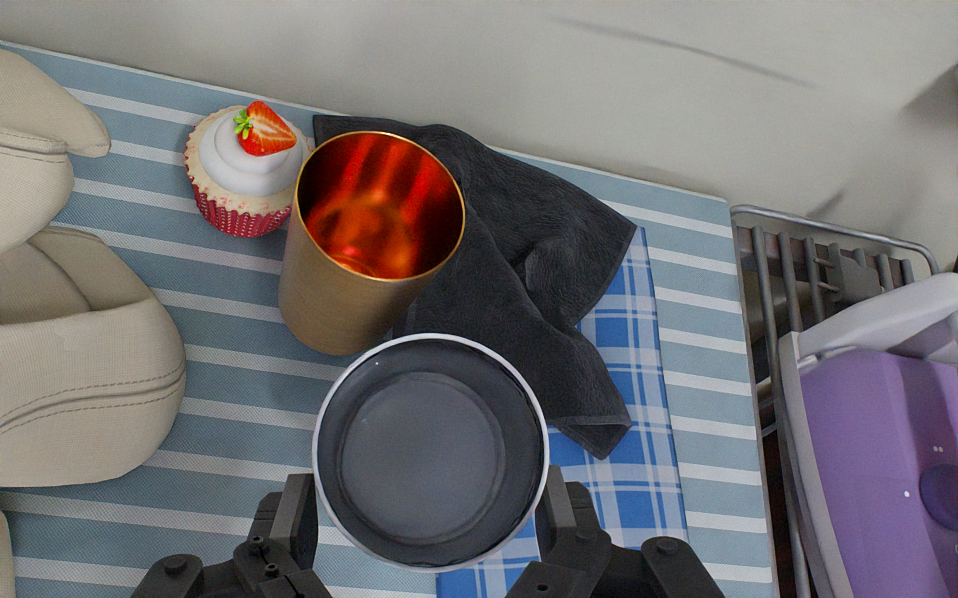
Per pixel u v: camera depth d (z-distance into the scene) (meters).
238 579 0.221
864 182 0.673
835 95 0.589
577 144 0.641
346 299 0.433
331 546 0.469
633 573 0.221
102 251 0.487
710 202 0.654
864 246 0.751
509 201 0.591
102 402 0.407
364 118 0.583
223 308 0.504
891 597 0.531
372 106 0.609
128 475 0.451
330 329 0.468
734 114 0.609
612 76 0.579
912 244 0.706
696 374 0.587
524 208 0.592
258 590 0.203
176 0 0.528
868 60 0.560
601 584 0.223
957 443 0.566
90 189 0.508
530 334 0.517
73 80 0.533
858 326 0.574
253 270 0.519
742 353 0.606
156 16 0.539
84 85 0.534
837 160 0.650
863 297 0.670
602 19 0.536
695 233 0.637
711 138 0.632
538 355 0.516
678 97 0.595
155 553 0.440
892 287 0.711
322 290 0.434
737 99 0.595
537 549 0.501
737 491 0.560
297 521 0.239
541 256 0.563
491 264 0.531
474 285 0.536
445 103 0.605
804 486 0.593
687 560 0.217
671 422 0.566
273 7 0.532
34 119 0.416
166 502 0.452
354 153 0.453
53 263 0.460
